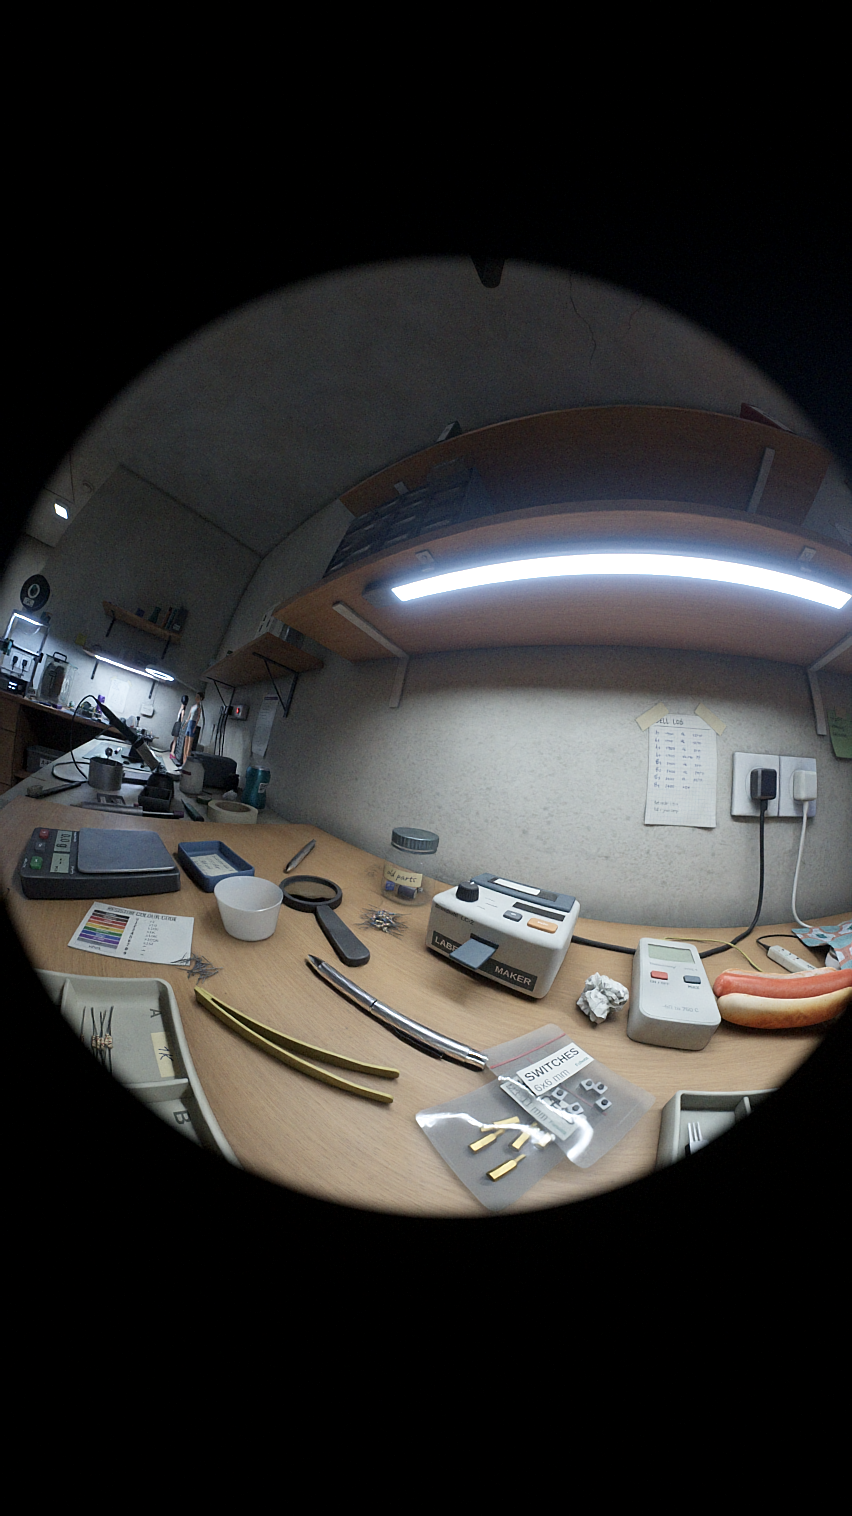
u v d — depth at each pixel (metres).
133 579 0.775
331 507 1.153
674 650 0.291
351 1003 0.104
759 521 0.078
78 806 0.122
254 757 0.742
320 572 0.852
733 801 0.213
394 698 0.489
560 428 0.237
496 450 0.311
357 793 0.488
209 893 0.154
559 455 0.291
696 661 0.273
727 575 0.131
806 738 0.163
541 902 0.188
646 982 0.104
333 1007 0.097
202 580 1.271
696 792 0.246
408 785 0.439
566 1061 0.061
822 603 0.075
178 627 1.101
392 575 0.279
